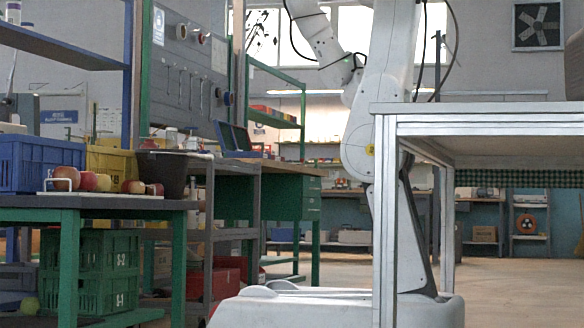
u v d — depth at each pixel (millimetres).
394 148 1745
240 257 5624
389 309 1732
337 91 14165
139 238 4016
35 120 5182
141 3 5476
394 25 2393
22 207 3142
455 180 3003
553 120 1682
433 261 11541
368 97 2346
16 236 5462
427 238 11569
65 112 15909
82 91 15173
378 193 1747
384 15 2397
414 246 2355
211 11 15281
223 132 5198
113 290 3784
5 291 4762
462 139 2320
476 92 14170
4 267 4792
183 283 4038
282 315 2216
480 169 2987
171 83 5579
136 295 3992
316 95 14780
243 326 2236
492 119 1707
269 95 14969
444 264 2945
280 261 8356
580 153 2758
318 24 2656
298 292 2533
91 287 3713
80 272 3719
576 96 2594
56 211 3142
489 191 13630
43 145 3349
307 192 5995
